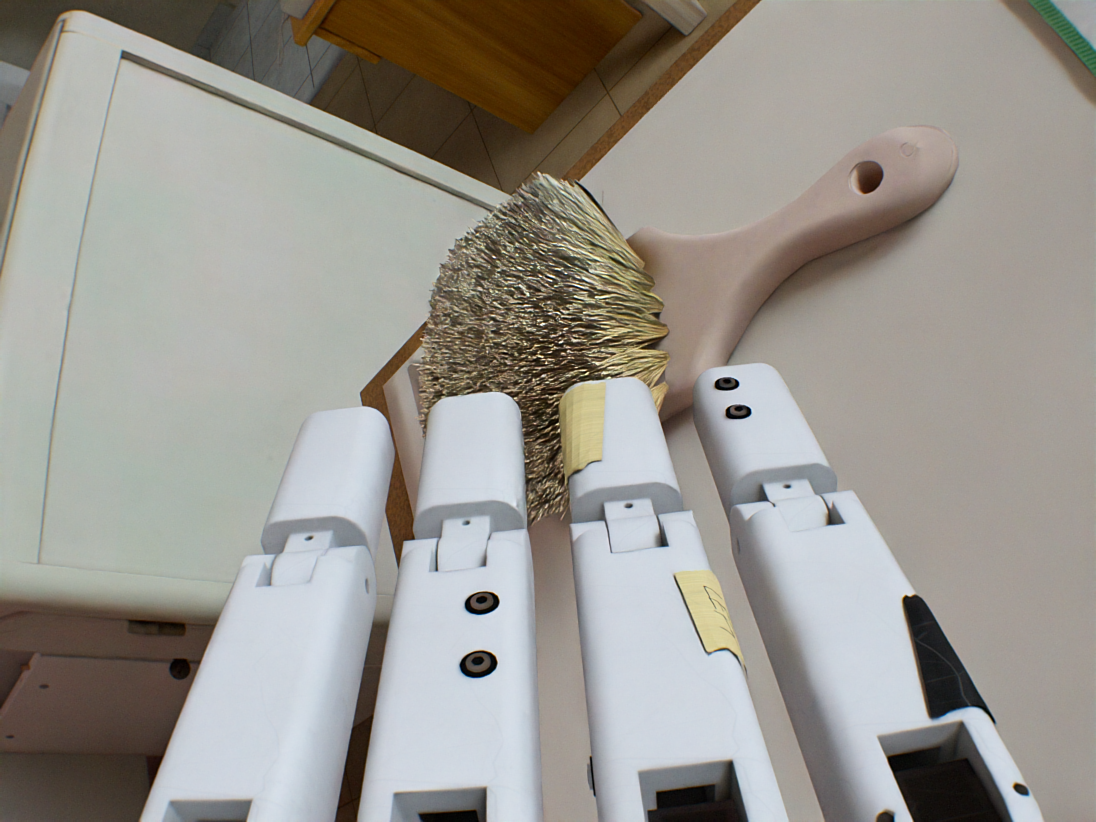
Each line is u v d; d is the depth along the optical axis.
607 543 0.096
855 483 0.236
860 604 0.082
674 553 0.093
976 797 0.062
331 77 2.447
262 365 0.629
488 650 0.082
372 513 0.114
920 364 0.229
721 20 0.305
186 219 0.611
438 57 1.485
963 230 0.226
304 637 0.086
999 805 0.061
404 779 0.069
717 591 0.088
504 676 0.079
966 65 0.232
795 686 0.080
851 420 0.241
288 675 0.081
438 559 0.100
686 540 0.095
